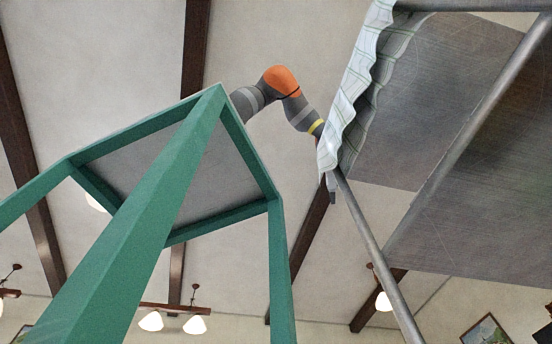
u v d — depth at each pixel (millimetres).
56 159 2731
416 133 712
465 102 671
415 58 607
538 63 315
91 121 2532
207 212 797
